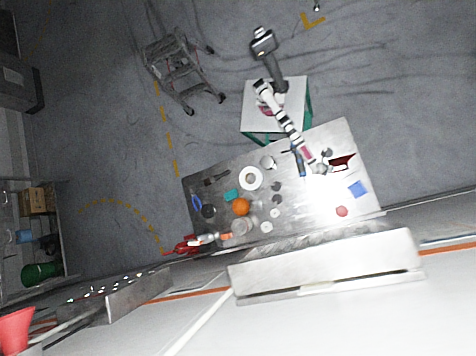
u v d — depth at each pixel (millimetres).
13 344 750
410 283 579
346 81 2252
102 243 3276
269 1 2596
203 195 1728
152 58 2182
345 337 444
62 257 3190
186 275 1537
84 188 3479
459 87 1935
